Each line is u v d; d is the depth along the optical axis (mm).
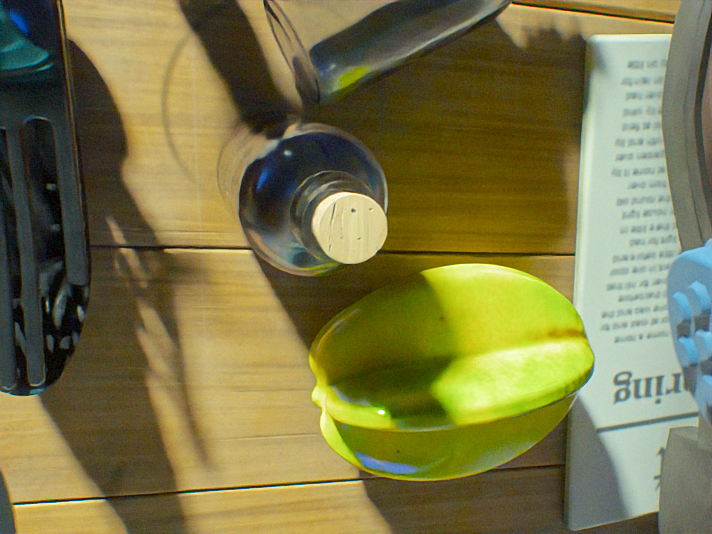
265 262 267
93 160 244
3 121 209
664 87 283
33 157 236
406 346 241
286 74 255
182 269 260
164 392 268
